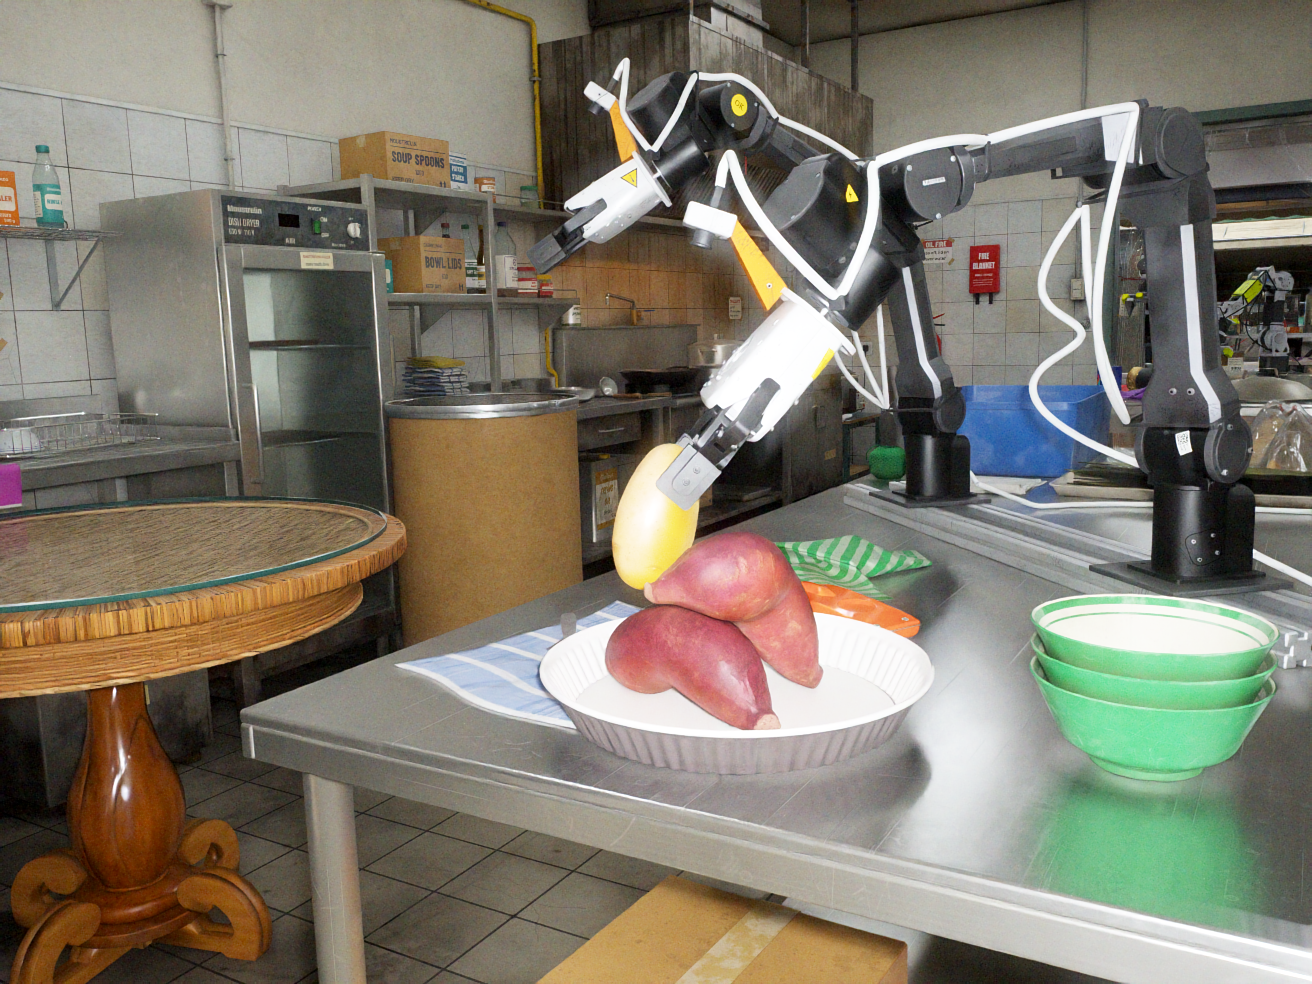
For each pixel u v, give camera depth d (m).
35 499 3.107
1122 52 6.324
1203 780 0.684
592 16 5.268
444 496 3.107
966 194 0.838
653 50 4.634
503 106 4.776
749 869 0.646
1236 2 6.007
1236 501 1.042
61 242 3.133
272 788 2.750
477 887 2.231
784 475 6.033
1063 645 0.679
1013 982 1.525
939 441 1.546
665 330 5.917
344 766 0.814
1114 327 6.616
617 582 1.261
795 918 1.216
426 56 4.355
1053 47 6.505
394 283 3.898
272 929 2.096
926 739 0.764
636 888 2.208
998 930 0.573
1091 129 0.903
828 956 1.142
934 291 7.064
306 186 3.640
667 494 0.815
